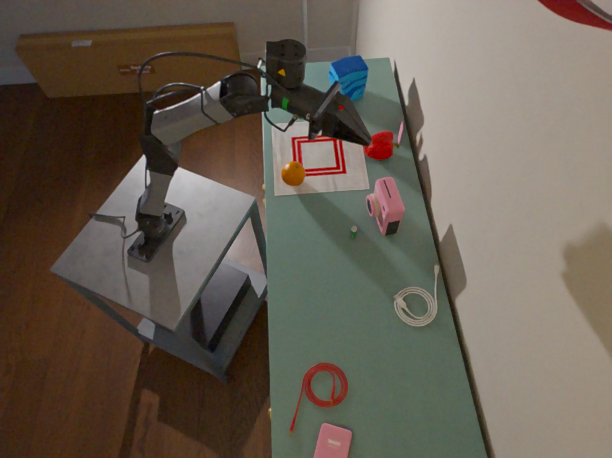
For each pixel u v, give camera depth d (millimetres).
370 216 1226
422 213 1227
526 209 726
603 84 530
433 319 1077
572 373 635
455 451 936
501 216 818
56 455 1690
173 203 1338
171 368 1838
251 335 1899
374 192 1180
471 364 1028
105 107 2589
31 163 2394
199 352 1378
